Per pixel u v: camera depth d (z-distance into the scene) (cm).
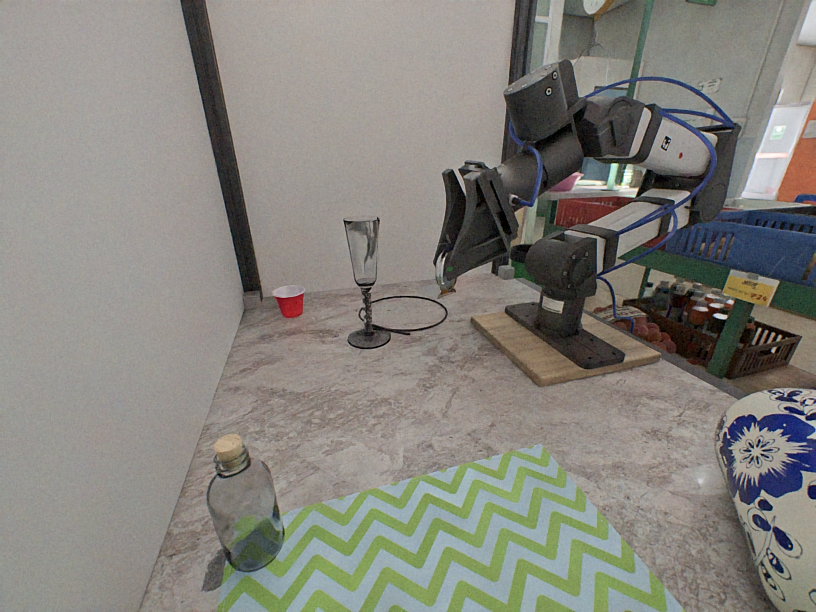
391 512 27.6
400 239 76.5
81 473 18.6
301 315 63.8
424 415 38.6
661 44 519.2
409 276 80.6
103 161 24.6
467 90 68.7
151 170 32.5
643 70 550.0
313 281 74.3
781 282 86.9
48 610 15.5
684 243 109.5
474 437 35.5
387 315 63.5
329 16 57.8
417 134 69.1
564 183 169.3
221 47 55.3
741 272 94.3
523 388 43.0
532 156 38.8
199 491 29.9
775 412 25.0
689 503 28.5
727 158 48.9
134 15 33.2
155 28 38.4
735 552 24.9
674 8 496.2
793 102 839.7
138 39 33.4
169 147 37.9
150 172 32.2
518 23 65.7
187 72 48.8
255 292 67.6
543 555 24.5
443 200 75.9
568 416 38.2
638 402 40.3
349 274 76.1
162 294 31.4
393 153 69.1
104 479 20.3
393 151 69.0
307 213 68.7
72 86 22.2
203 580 23.5
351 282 76.9
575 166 39.7
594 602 21.9
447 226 43.9
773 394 26.5
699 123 471.2
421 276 81.5
